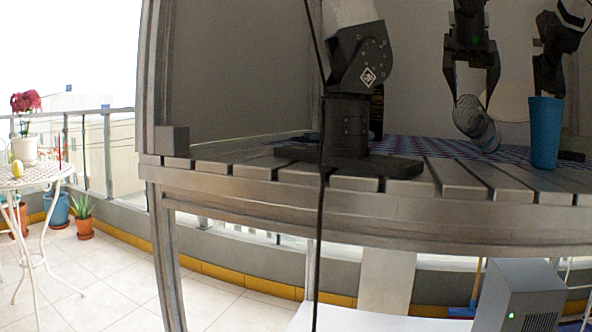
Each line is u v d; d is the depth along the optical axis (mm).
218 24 577
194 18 504
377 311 1229
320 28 1125
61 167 1144
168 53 403
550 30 454
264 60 787
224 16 594
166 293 425
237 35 650
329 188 306
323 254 1574
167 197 410
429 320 1023
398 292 1190
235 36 643
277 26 848
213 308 1489
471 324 943
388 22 1055
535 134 361
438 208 267
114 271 1670
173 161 378
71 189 2430
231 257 1745
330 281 1539
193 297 1566
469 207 255
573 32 401
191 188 370
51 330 951
